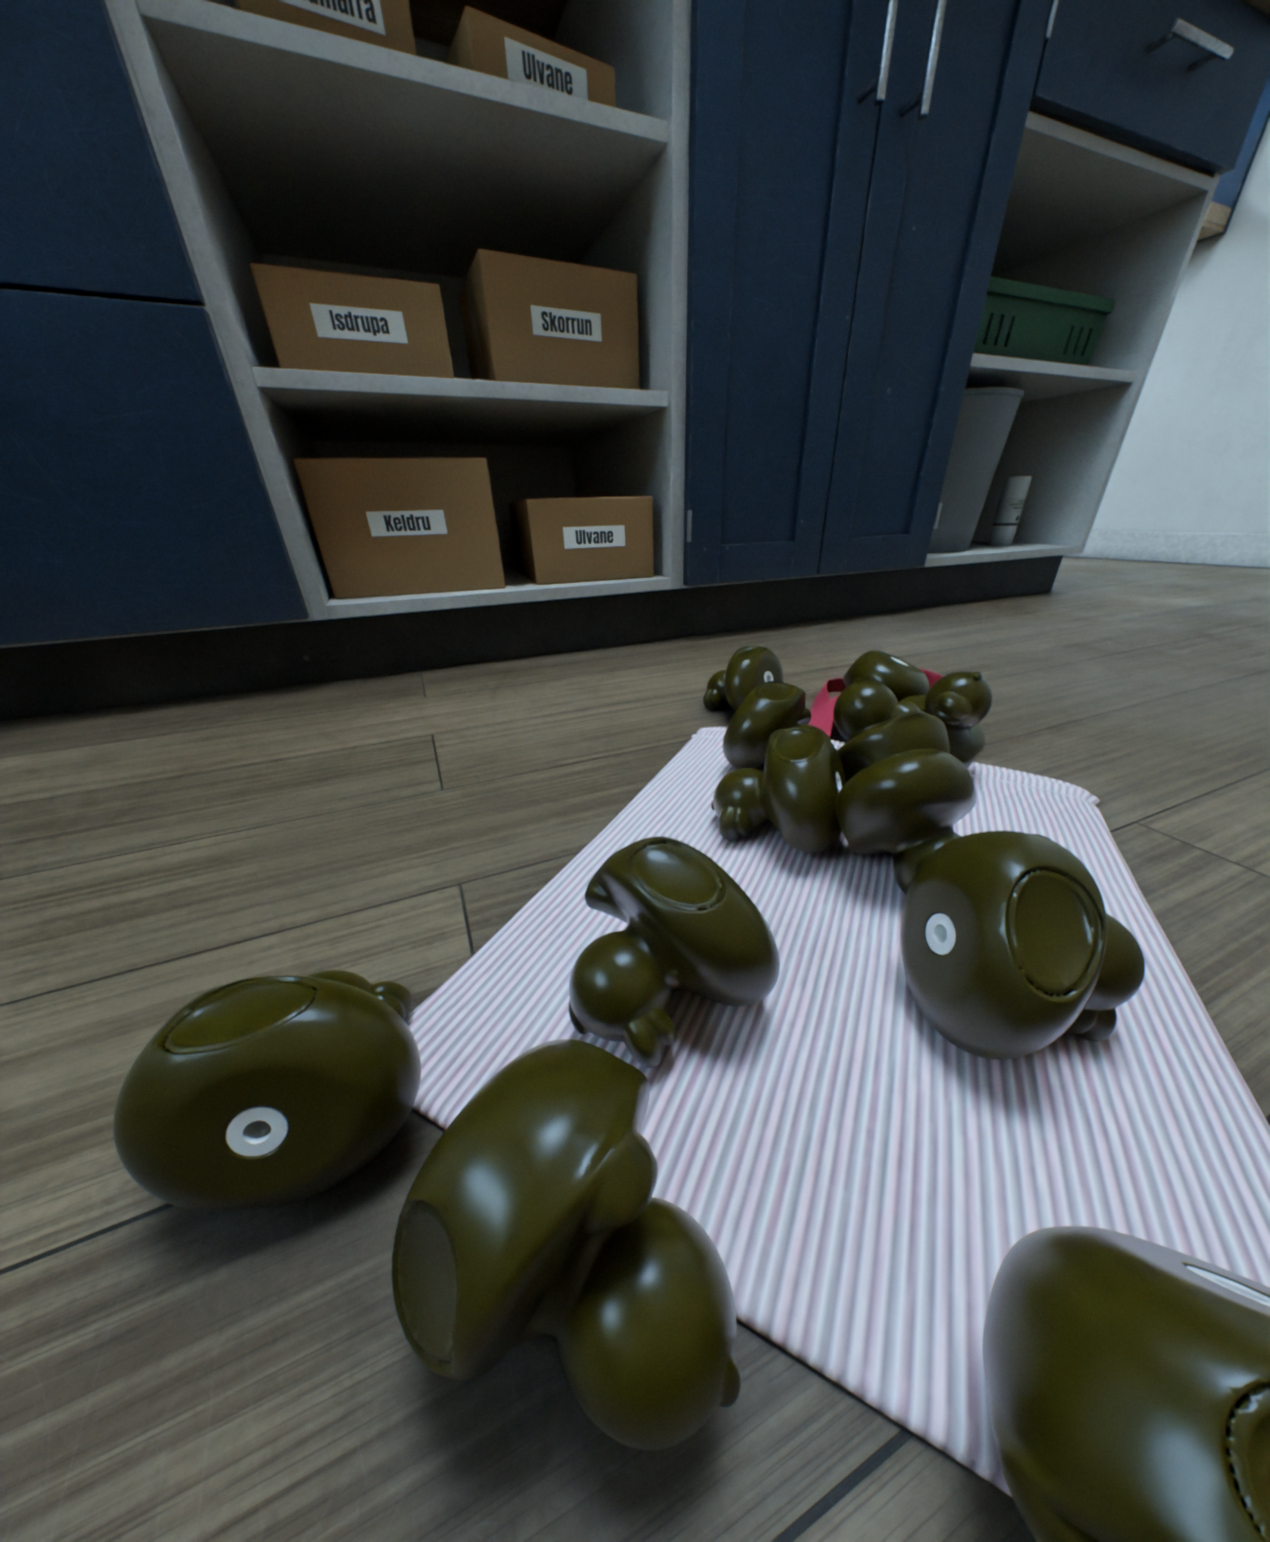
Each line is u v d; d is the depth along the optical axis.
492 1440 0.131
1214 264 1.565
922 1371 0.135
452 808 0.413
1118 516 1.899
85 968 0.273
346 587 0.722
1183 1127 0.183
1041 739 0.502
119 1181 0.184
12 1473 0.128
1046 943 0.178
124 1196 0.180
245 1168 0.156
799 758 0.303
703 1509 0.121
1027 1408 0.099
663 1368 0.107
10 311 0.467
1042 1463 0.095
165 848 0.372
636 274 0.709
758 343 0.736
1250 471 1.587
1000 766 0.454
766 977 0.195
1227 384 1.592
